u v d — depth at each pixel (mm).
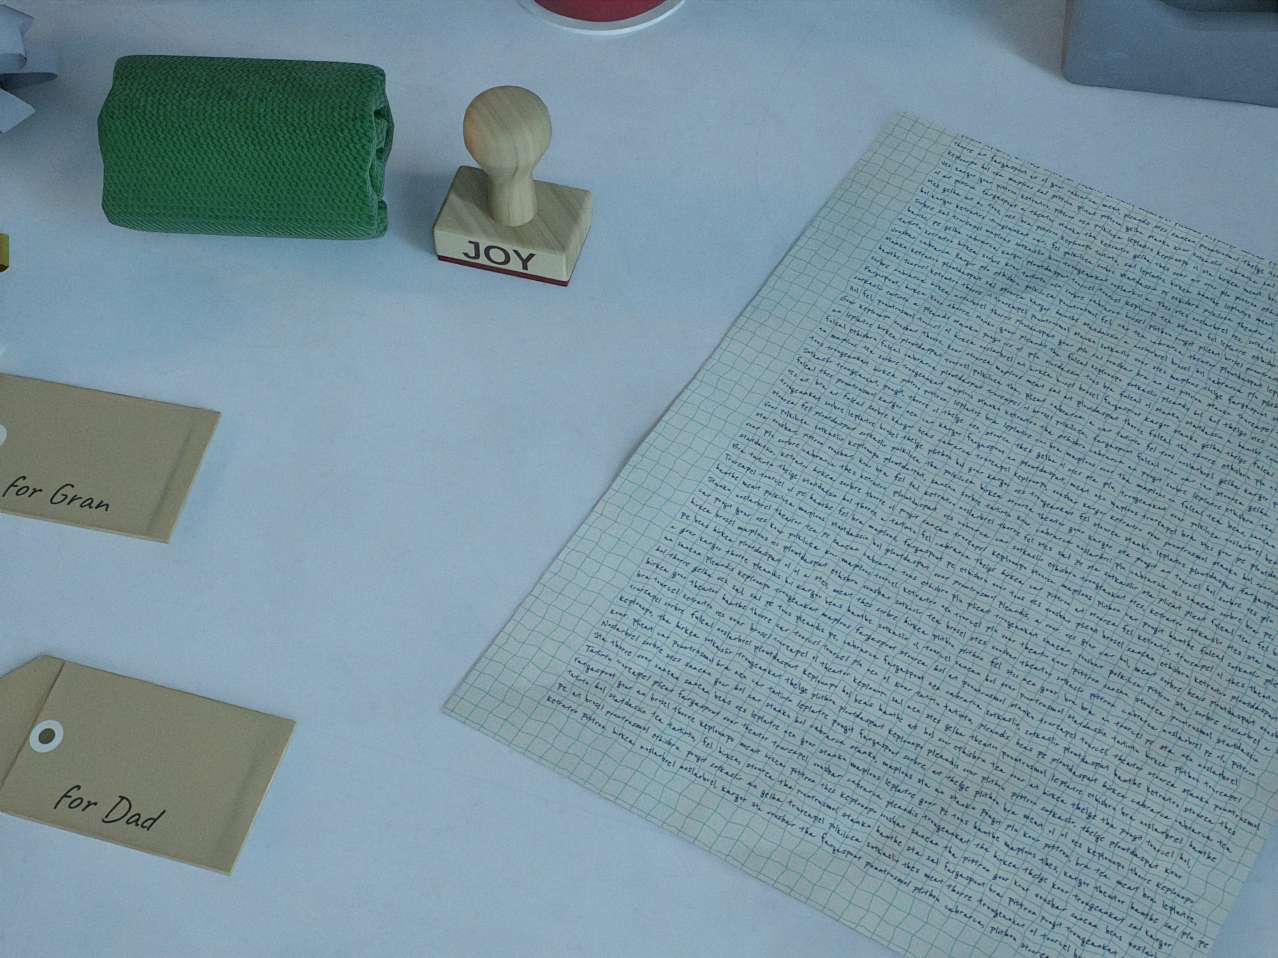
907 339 774
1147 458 745
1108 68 830
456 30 861
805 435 751
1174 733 687
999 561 723
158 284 792
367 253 799
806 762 683
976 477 741
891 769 682
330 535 732
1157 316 779
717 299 786
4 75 839
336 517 736
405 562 726
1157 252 795
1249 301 782
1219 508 734
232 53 855
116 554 729
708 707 694
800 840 669
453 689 700
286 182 763
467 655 707
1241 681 697
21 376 770
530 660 705
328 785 682
